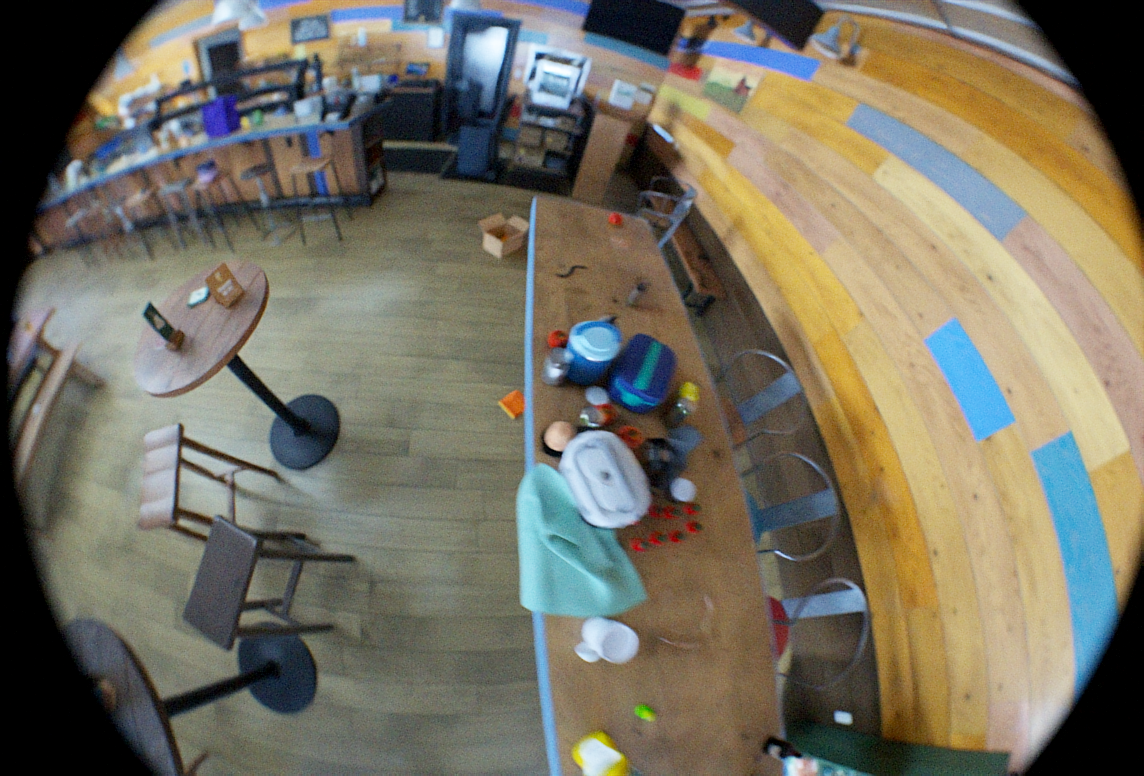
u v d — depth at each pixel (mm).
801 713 1264
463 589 1364
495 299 2437
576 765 412
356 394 1697
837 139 1405
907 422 1180
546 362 872
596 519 660
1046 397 477
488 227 2619
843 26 970
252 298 730
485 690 1110
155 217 1441
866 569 1254
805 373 1902
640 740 472
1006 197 525
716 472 936
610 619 631
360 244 2341
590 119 3132
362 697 884
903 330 1210
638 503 698
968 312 841
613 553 706
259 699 622
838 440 1610
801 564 1713
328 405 1582
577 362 876
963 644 576
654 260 1486
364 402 1691
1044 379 488
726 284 2745
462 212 2978
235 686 467
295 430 1375
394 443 1637
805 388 1897
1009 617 421
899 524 1132
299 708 703
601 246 1409
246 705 567
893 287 1248
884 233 1263
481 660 1193
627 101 3994
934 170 853
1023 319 571
